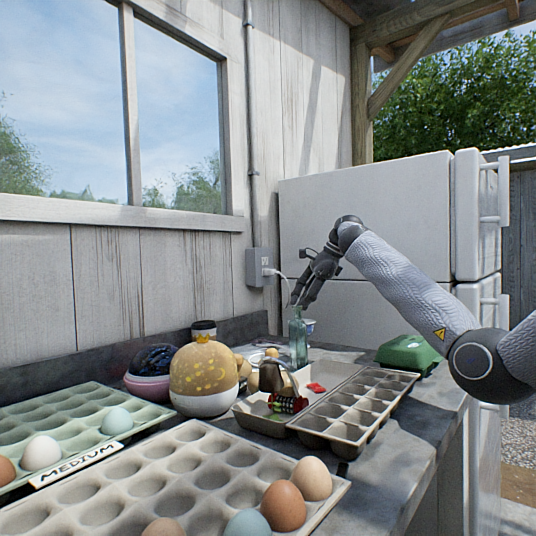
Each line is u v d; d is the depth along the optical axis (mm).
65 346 713
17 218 634
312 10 1447
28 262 662
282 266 1239
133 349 810
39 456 420
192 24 943
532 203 4390
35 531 322
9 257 639
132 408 601
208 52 1016
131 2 810
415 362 718
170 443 474
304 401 578
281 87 1284
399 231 992
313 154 1456
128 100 816
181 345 916
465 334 543
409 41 2071
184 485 380
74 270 725
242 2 1119
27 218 646
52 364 678
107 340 779
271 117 1238
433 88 14275
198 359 588
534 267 4413
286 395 570
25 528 352
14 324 645
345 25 1681
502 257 4620
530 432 2078
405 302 639
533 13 1762
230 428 556
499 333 507
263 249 1134
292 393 572
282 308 1250
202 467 413
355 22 1727
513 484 1626
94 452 450
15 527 347
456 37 1968
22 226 654
